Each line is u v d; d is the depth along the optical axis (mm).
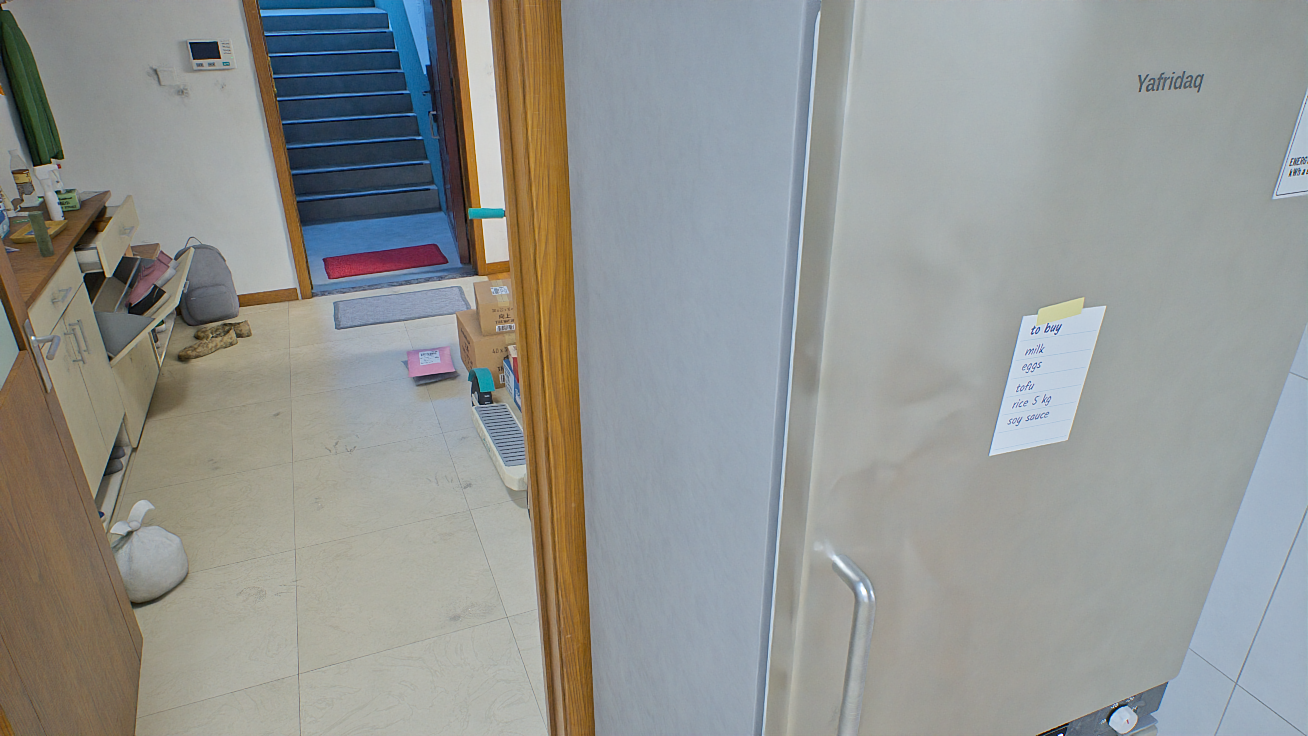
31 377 1933
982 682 897
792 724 802
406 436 3532
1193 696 1219
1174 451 858
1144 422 817
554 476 1420
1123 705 1069
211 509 3065
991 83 586
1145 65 633
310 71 7579
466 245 5480
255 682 2322
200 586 2684
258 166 4622
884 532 737
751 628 837
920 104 571
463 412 3719
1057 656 934
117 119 4289
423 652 2420
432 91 5869
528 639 2464
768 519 762
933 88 569
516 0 1105
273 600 2622
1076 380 752
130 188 4434
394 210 6770
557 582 1526
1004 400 726
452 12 4667
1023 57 587
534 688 2297
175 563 2643
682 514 970
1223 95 677
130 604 2398
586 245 1151
